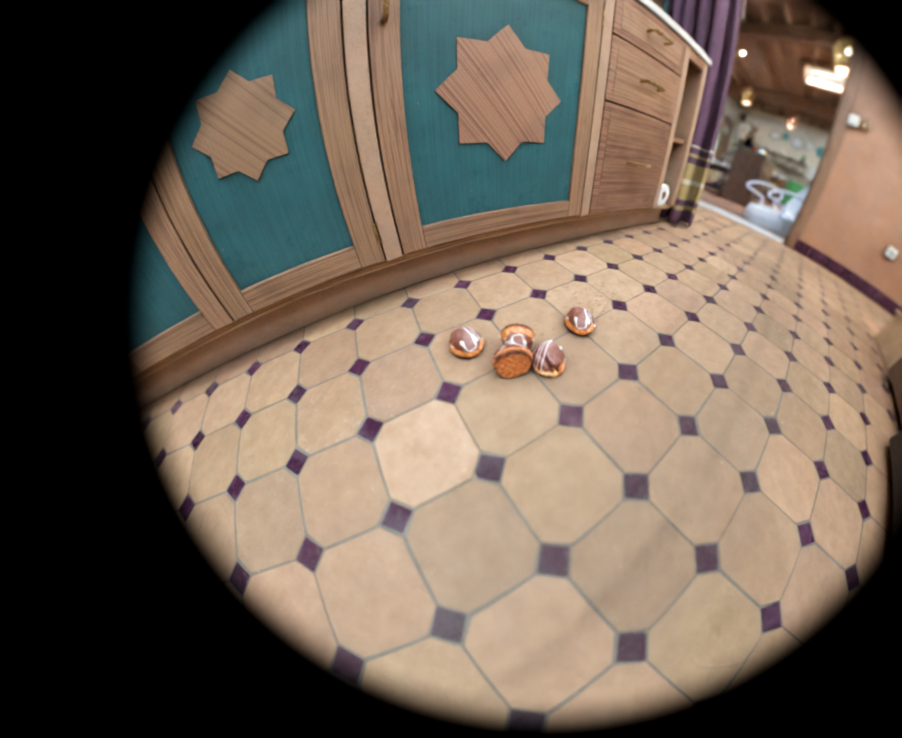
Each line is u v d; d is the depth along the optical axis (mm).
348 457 270
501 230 639
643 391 407
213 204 180
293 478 220
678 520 240
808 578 128
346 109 256
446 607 154
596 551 217
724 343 512
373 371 395
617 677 96
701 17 523
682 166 947
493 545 219
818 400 369
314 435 280
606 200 786
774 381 420
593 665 110
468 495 264
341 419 313
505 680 95
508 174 538
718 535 215
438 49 278
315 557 153
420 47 259
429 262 610
